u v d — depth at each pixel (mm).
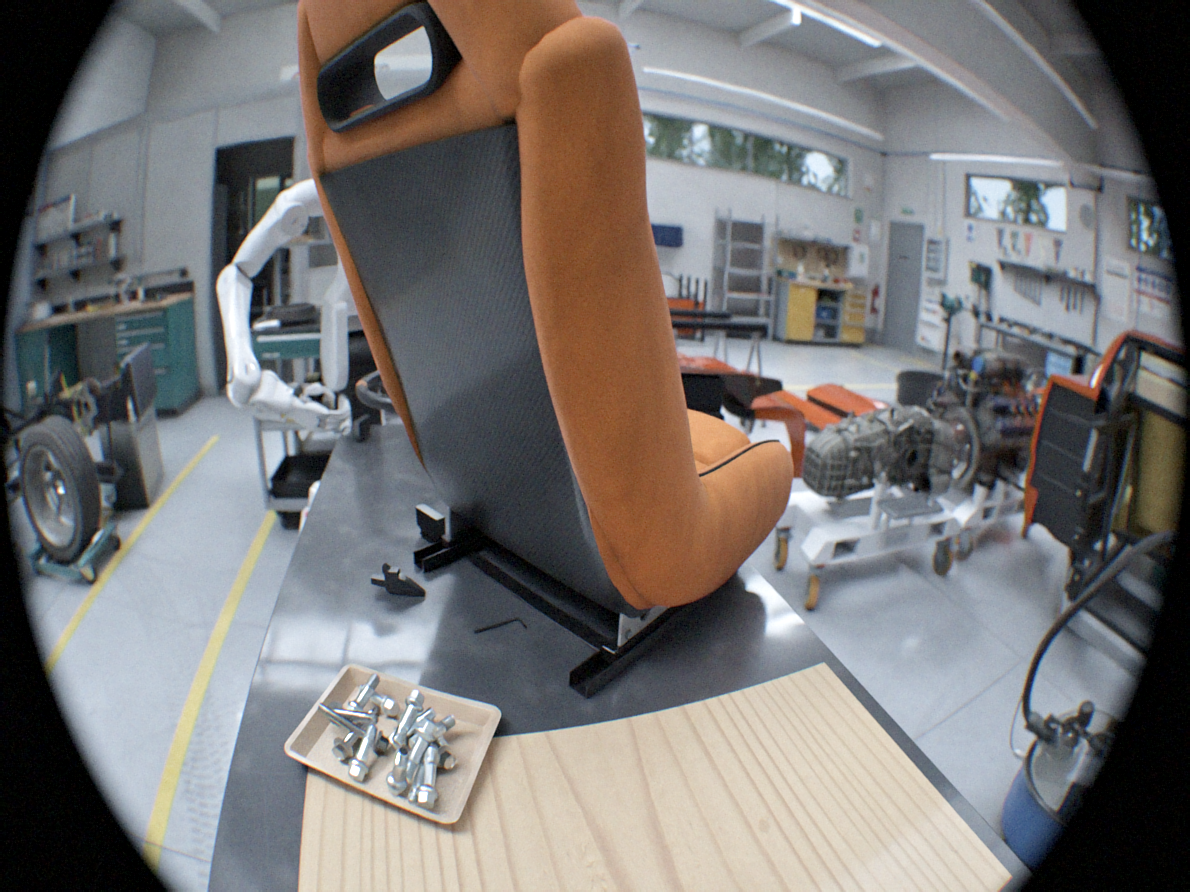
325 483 1181
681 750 586
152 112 3469
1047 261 5566
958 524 2311
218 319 4475
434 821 464
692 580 706
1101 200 4347
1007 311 6398
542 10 360
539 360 538
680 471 627
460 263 540
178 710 1250
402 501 1144
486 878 409
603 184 426
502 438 667
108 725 1024
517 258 481
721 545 742
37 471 1537
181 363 3868
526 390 579
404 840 433
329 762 503
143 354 2412
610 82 390
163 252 3904
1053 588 2073
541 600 861
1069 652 1583
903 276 8787
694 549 686
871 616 2108
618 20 7097
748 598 891
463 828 462
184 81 5394
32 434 1410
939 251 7743
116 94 4266
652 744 596
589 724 627
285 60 5904
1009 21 3497
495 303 536
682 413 620
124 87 4434
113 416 2134
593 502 584
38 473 1548
